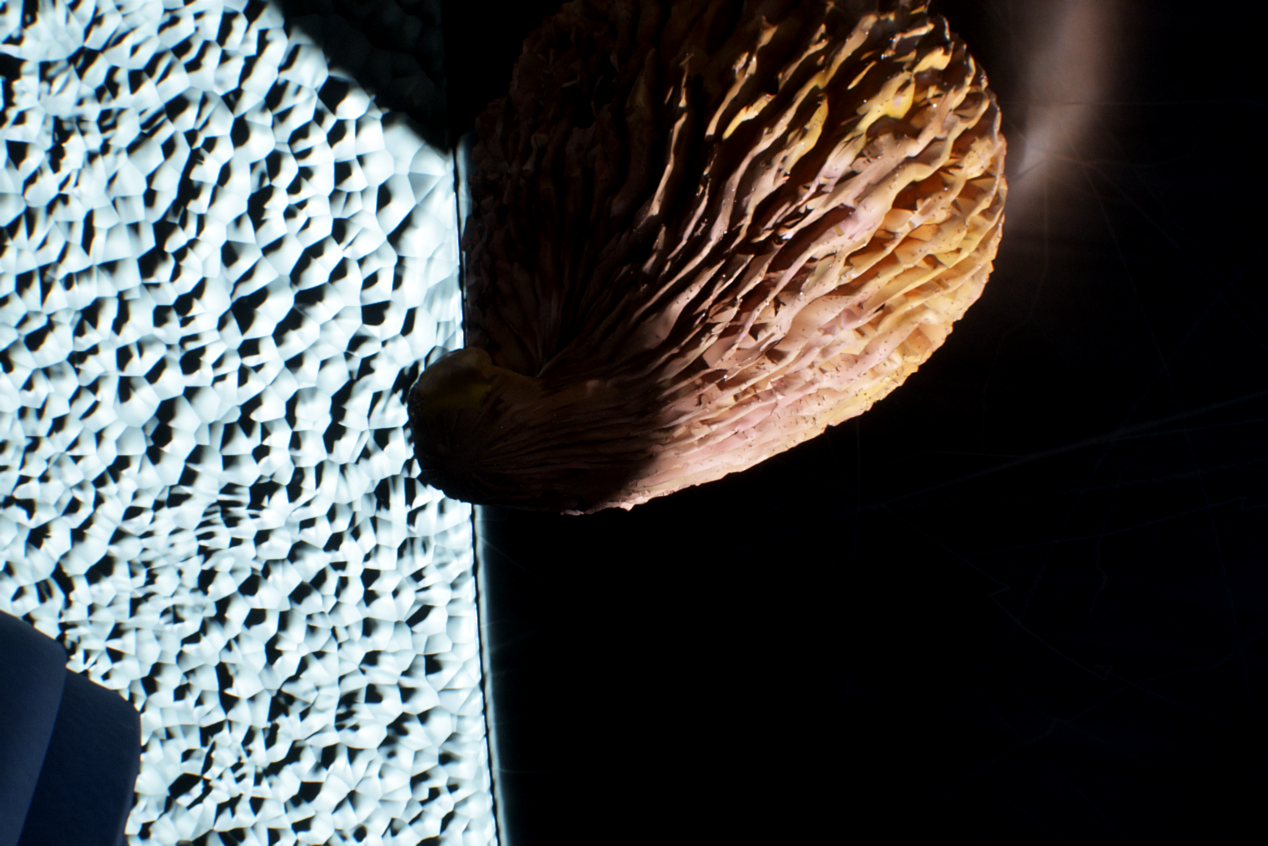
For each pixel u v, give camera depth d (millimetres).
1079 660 199
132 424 220
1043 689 202
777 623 208
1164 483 190
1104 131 179
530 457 144
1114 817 205
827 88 160
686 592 209
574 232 155
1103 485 192
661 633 212
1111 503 192
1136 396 187
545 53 169
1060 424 191
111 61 204
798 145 156
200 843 241
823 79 159
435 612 218
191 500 222
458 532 213
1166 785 202
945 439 195
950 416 194
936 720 207
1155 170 179
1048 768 205
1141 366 186
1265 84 174
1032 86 179
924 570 201
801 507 202
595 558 211
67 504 227
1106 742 202
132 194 209
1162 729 200
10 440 226
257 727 231
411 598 218
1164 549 192
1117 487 191
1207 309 182
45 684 85
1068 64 178
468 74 195
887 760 210
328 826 233
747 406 153
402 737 225
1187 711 198
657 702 216
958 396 193
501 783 226
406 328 205
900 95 160
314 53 197
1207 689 197
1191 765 200
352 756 228
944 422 194
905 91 160
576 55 165
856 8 163
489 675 221
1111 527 193
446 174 198
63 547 230
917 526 199
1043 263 185
